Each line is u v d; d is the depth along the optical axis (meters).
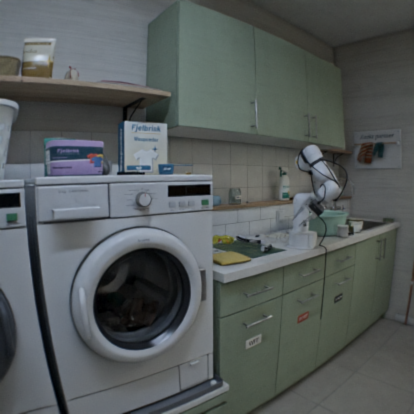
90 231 0.861
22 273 0.745
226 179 1.988
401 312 2.380
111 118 1.503
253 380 1.376
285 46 1.784
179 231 1.049
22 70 1.035
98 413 0.889
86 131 1.430
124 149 1.214
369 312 2.179
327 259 1.678
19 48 1.178
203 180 1.095
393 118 2.363
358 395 1.521
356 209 2.736
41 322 1.015
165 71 1.430
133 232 0.911
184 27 1.336
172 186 1.015
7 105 0.769
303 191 2.504
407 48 2.152
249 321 1.317
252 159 2.119
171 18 1.367
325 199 1.382
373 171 2.571
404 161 2.326
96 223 0.871
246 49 1.583
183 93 1.364
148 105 1.519
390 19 2.016
